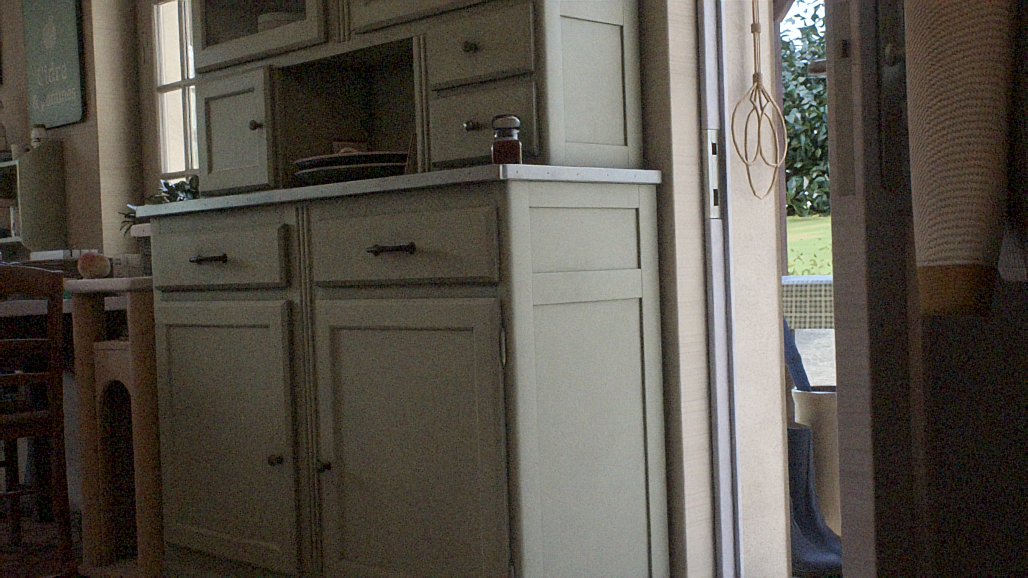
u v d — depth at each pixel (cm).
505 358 230.3
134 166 441.8
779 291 286.7
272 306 279.1
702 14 264.1
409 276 245.8
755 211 280.2
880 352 143.3
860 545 143.6
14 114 476.5
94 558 348.5
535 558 233.3
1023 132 126.7
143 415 325.8
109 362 341.6
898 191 146.3
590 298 245.3
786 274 686.5
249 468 289.6
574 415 242.5
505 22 244.9
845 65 142.3
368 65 318.5
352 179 284.2
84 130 437.9
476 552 236.5
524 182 232.4
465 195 236.6
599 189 247.5
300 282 274.4
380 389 254.7
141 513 326.9
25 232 439.7
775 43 681.2
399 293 251.4
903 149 147.2
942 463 154.4
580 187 243.5
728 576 267.8
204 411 302.3
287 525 278.6
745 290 277.1
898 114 143.1
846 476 144.5
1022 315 169.7
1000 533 164.7
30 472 434.4
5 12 478.1
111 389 355.2
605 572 248.5
